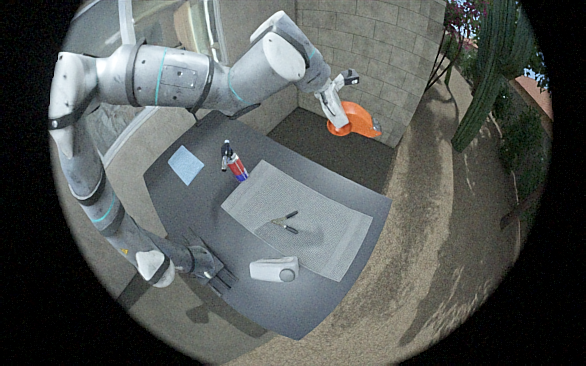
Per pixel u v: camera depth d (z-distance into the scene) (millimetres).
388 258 938
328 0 1210
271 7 1188
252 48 240
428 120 2263
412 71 1180
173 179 694
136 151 638
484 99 992
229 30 987
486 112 1017
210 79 229
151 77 144
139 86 131
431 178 1482
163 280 101
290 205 649
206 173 748
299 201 663
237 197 666
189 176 715
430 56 971
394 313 389
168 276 125
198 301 480
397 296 567
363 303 620
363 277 847
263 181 733
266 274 286
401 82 1320
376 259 960
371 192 678
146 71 133
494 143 1646
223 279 369
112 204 74
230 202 644
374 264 926
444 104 2681
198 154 836
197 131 975
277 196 679
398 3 860
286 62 234
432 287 444
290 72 239
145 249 112
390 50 1204
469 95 3329
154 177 677
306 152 1836
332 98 368
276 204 651
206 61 222
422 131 2073
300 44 278
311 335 362
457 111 2520
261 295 341
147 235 182
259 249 501
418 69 1126
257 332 346
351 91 1752
